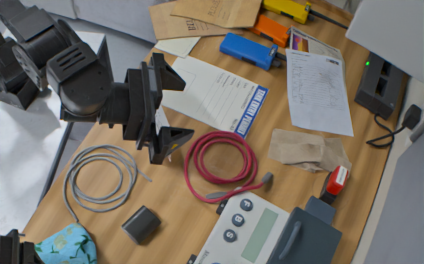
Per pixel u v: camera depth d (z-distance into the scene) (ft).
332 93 2.713
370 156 2.599
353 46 2.843
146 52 5.887
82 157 2.670
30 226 2.575
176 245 2.506
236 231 2.336
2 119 3.129
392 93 2.536
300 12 2.850
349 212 2.510
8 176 3.002
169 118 2.712
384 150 2.607
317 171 2.584
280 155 2.608
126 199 2.588
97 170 2.643
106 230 2.546
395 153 2.462
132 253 2.506
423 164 0.987
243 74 2.782
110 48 5.938
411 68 1.005
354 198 2.531
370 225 2.405
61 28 1.548
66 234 2.513
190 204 2.563
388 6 0.870
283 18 2.921
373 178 2.559
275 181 2.577
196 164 2.598
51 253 2.415
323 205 2.429
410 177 1.066
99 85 1.452
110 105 1.649
